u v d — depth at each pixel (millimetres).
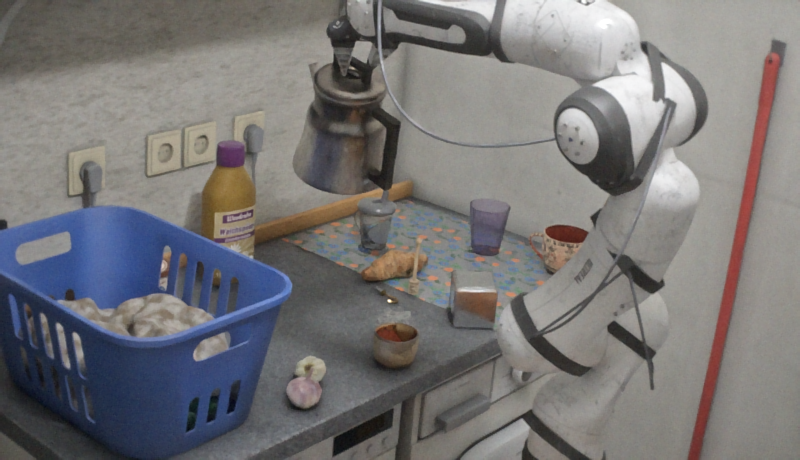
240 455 1742
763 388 2349
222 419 1771
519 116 2605
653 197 1442
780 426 2340
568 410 1660
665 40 2333
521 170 2632
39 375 1835
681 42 2311
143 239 2009
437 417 2164
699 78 2302
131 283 2031
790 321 2280
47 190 2125
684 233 1482
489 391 2284
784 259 2263
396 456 2179
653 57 1480
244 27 2375
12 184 2063
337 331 2150
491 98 2644
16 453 1782
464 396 2220
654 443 2551
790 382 2306
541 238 2636
